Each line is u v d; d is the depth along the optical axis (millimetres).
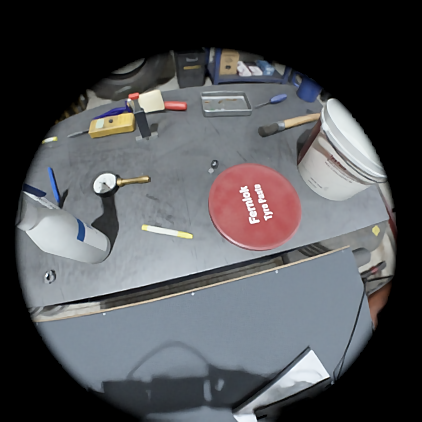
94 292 324
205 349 371
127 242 355
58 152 419
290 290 415
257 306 402
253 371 360
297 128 472
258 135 454
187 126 453
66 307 1106
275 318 395
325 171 342
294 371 345
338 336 385
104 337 367
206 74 1874
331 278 426
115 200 382
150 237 360
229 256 356
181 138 439
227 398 341
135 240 357
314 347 377
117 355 358
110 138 434
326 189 376
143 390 339
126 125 418
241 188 386
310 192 409
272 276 423
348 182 323
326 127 284
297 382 338
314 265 435
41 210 192
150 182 398
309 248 1144
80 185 390
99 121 420
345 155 278
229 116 471
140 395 335
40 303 309
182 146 431
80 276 331
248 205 375
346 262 440
